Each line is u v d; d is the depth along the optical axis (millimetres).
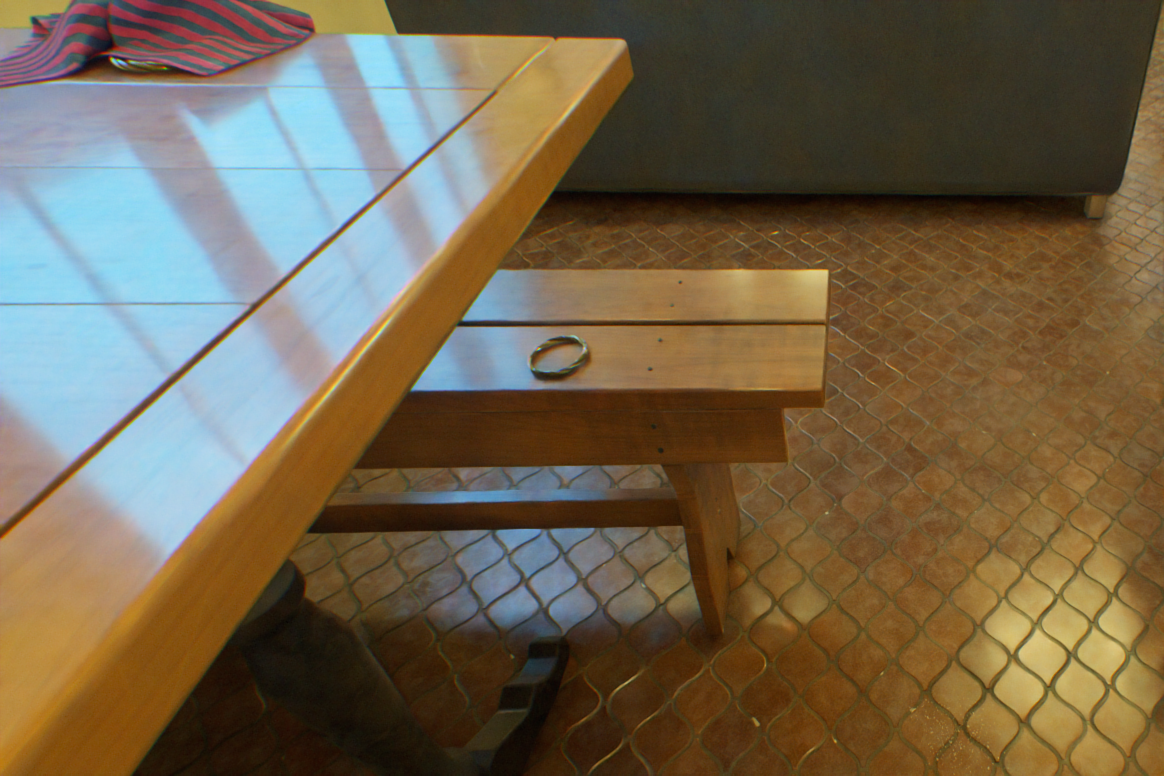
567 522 1080
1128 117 2013
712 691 1052
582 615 1138
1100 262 2029
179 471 236
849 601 1173
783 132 1987
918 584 1202
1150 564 1248
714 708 1033
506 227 406
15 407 256
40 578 204
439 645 1094
